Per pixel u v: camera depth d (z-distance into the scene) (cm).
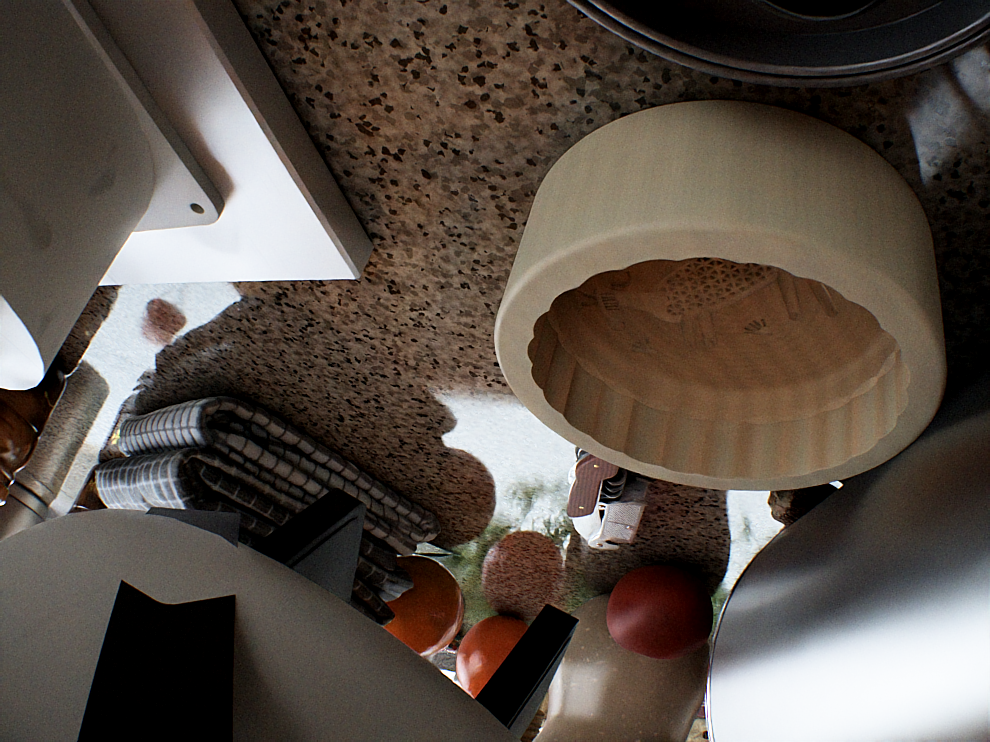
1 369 21.5
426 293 28.0
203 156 22.2
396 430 38.6
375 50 19.3
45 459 69.3
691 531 39.4
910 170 17.3
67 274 19.4
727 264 20.8
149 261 28.2
